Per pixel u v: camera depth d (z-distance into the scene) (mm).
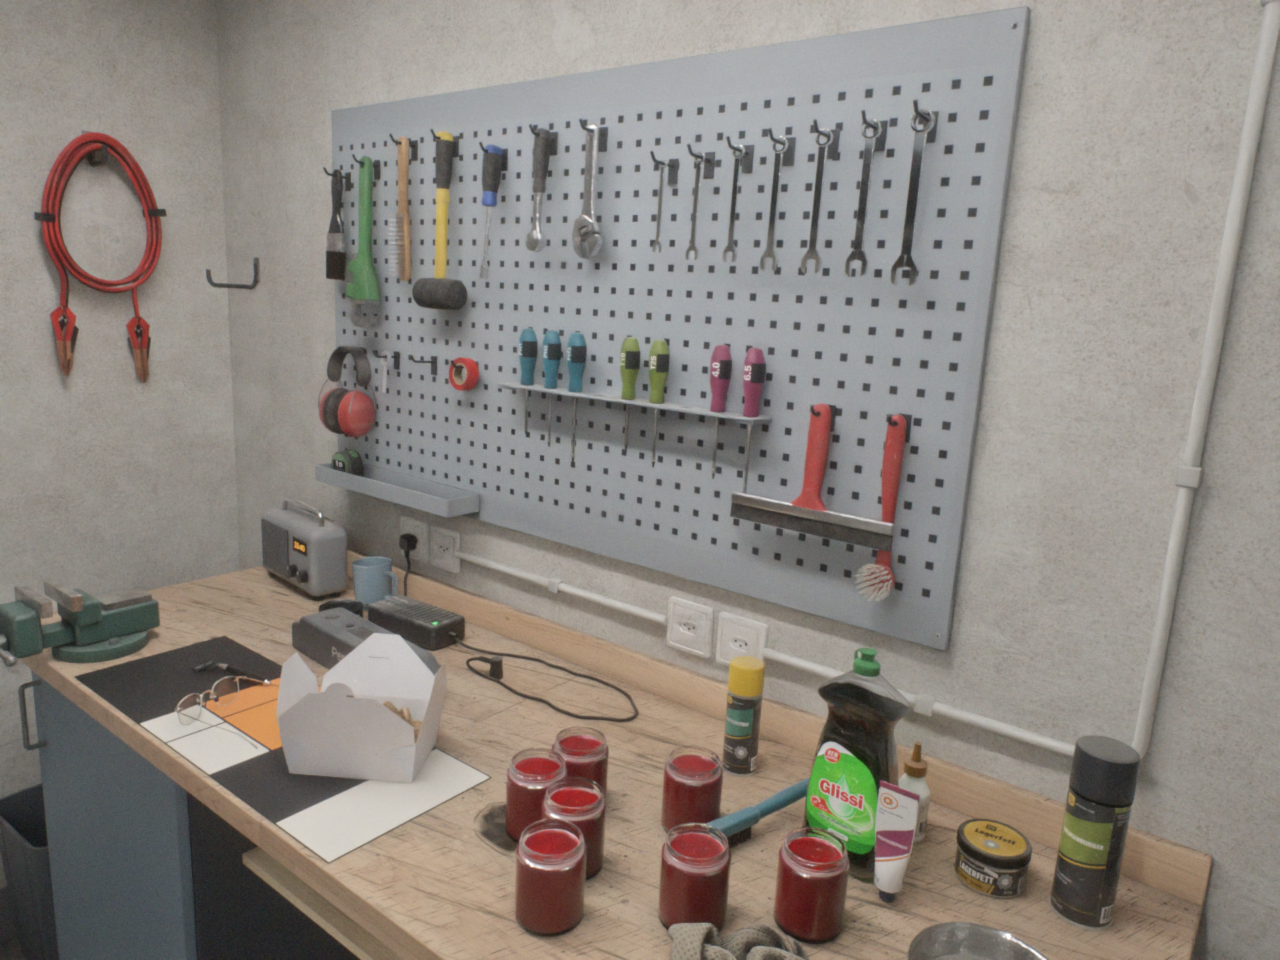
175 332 2157
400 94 1736
